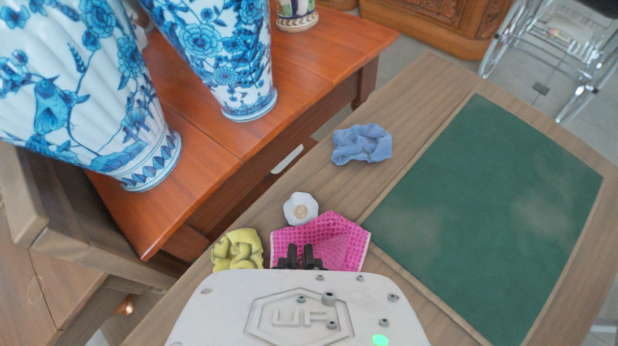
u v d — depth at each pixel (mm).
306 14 478
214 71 327
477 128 379
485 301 308
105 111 264
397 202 367
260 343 79
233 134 446
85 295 415
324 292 102
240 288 111
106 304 527
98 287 439
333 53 471
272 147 537
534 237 316
